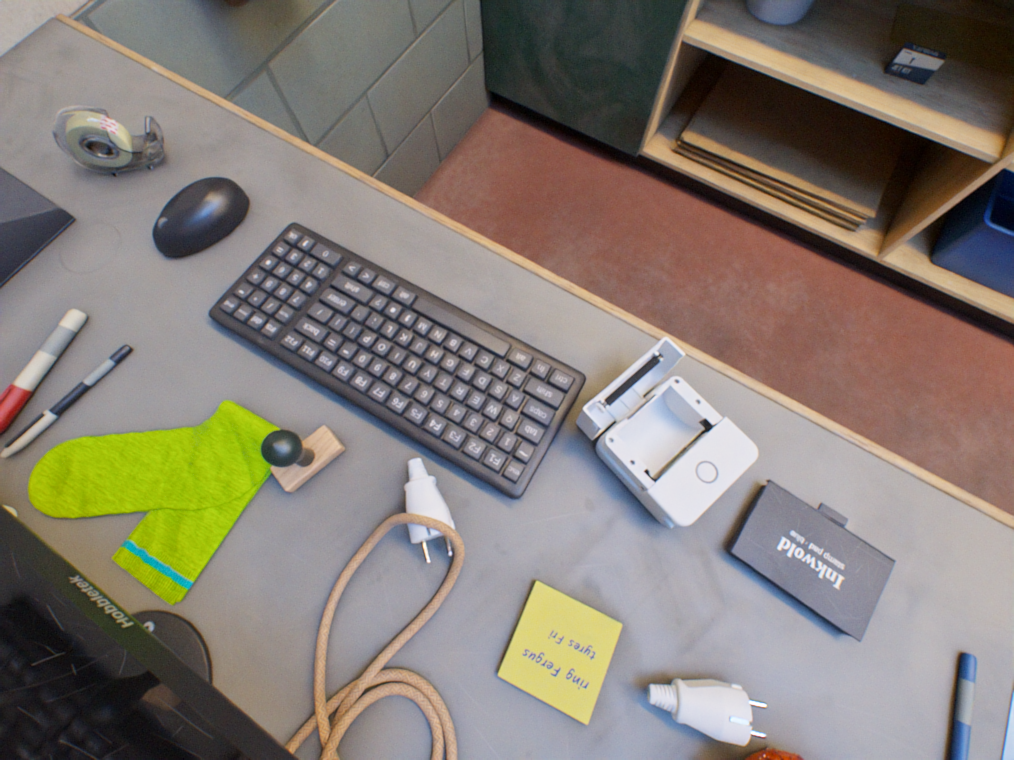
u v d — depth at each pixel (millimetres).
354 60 1131
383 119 1323
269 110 1005
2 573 264
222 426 437
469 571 403
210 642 389
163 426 450
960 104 1117
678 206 1623
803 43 1192
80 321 480
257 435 428
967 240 1289
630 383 380
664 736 362
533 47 1450
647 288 1521
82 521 423
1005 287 1346
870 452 431
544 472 429
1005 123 1096
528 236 1595
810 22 1216
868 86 1141
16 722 200
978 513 410
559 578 400
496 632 387
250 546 413
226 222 507
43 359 461
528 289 491
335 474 432
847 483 421
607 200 1637
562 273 1546
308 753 363
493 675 377
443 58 1414
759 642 381
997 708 364
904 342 1443
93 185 547
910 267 1406
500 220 1618
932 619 384
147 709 239
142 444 441
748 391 450
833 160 1449
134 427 451
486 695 373
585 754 359
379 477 431
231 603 399
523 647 376
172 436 442
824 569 384
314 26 995
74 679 232
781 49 1187
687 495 377
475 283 495
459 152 1719
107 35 710
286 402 456
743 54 1184
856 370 1417
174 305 493
